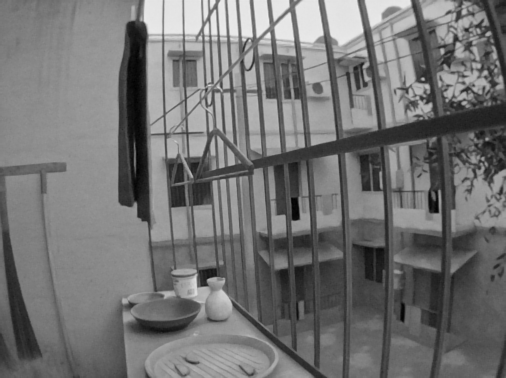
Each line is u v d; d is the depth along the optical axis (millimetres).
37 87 1309
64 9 1342
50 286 1303
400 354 7763
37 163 1307
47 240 1270
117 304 1391
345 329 586
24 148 1289
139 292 1424
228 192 1211
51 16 1323
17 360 1219
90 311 1352
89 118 1383
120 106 366
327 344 9144
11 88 1269
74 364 1272
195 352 839
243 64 996
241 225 1106
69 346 1271
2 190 1207
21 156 1284
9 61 1262
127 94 463
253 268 7008
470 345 7196
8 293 1200
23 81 1287
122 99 361
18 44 1274
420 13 380
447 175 378
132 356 818
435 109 382
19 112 1282
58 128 1339
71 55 1357
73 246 1345
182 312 1117
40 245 1299
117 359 1374
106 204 1397
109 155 1407
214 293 1092
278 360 781
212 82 1319
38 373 1247
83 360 1324
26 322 1210
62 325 1266
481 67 2705
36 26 1300
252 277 6987
